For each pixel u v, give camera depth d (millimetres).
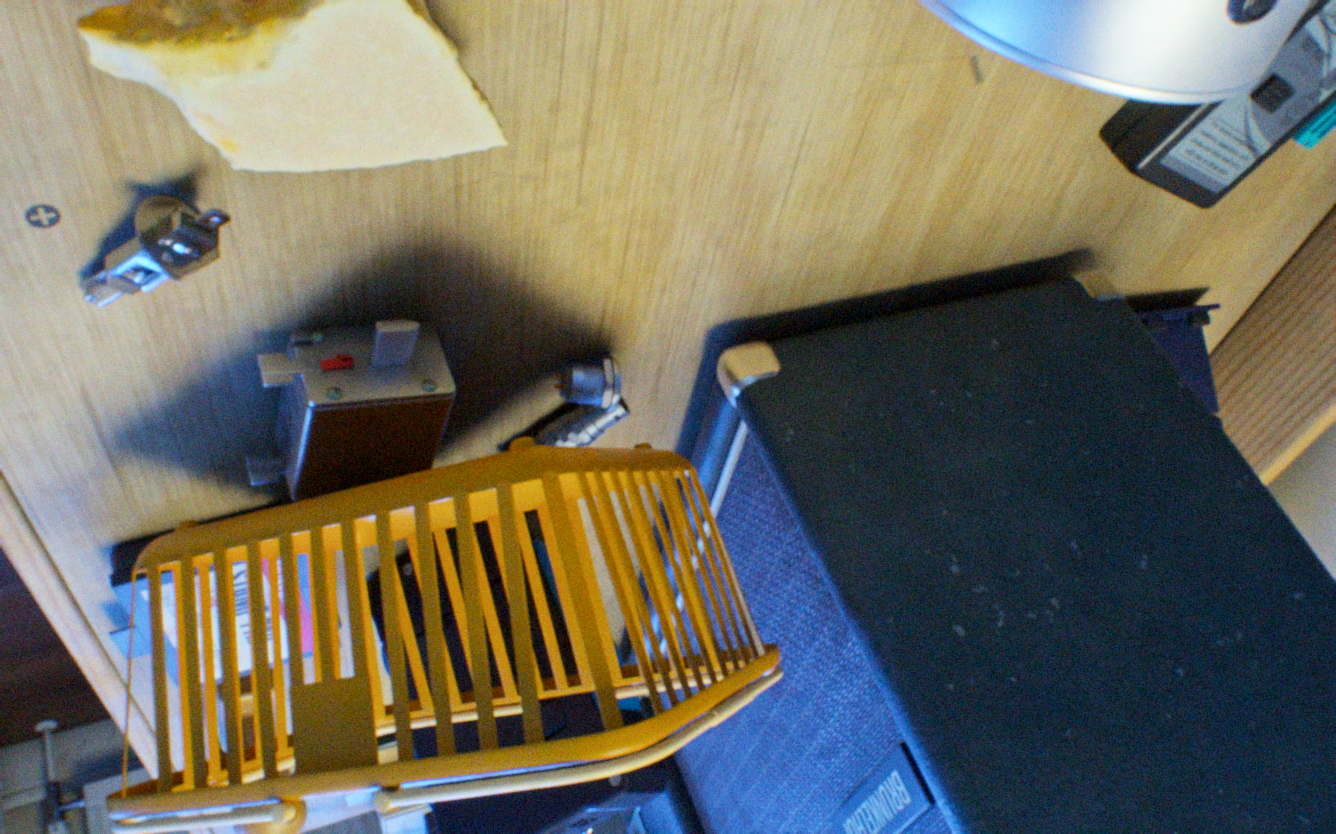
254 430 368
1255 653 373
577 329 391
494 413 413
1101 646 365
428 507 285
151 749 528
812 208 386
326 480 354
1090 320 453
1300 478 635
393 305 346
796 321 440
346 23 226
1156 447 419
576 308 381
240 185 287
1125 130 404
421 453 362
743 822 539
